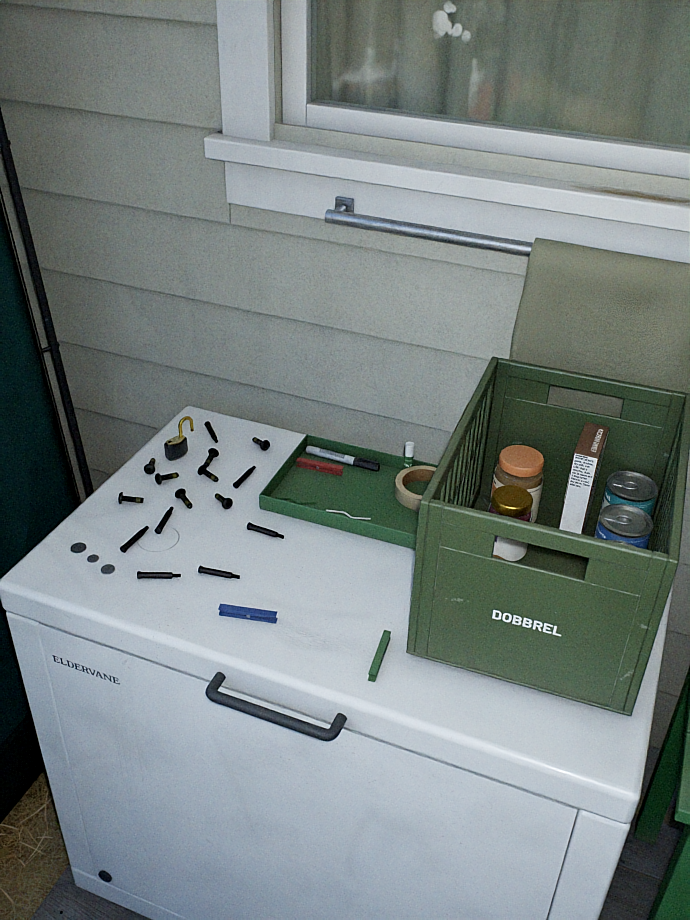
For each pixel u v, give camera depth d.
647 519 1.309
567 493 1.357
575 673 1.152
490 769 1.143
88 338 1.930
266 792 1.373
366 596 1.341
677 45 1.378
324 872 1.430
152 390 1.946
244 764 1.356
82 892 1.838
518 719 1.161
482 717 1.163
